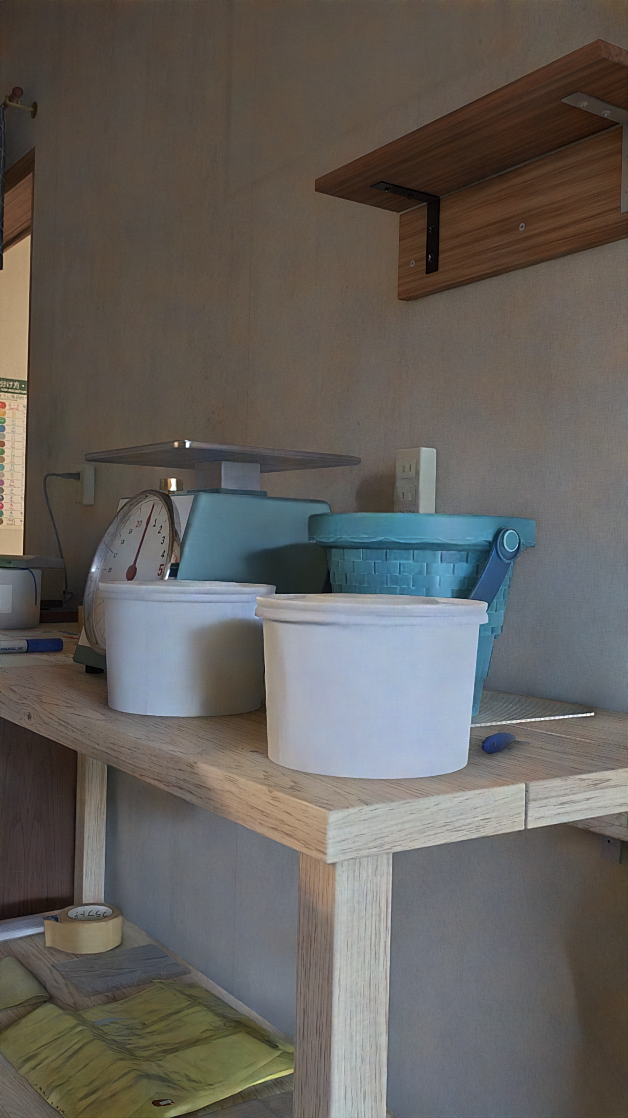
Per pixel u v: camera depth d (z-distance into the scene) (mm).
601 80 986
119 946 1880
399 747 724
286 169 1652
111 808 2158
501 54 1258
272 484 1667
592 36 1142
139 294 2097
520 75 1231
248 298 1741
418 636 723
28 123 2673
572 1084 1135
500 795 711
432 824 678
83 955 1834
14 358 4294
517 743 876
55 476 2463
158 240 2029
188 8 1944
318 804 646
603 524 1116
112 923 1868
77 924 1844
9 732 2117
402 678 721
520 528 960
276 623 756
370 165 1216
